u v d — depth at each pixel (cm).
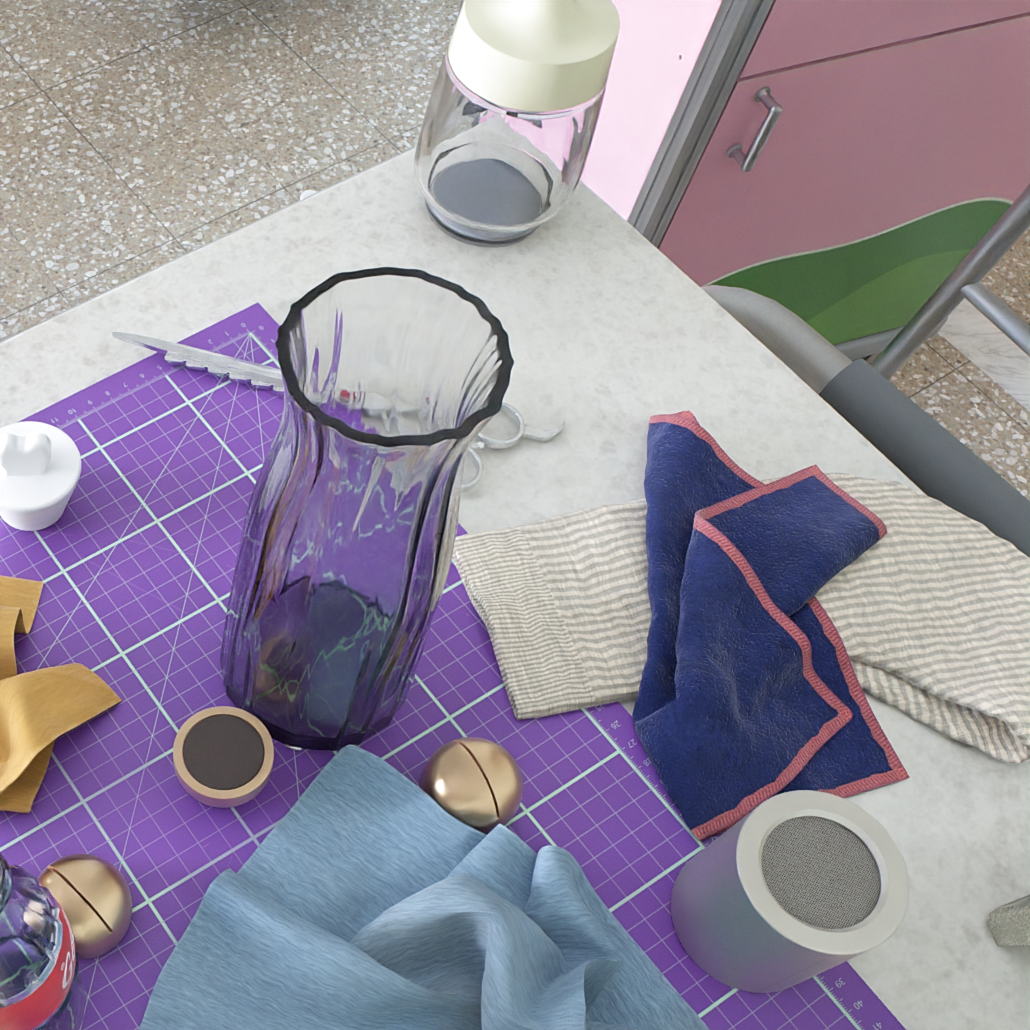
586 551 55.3
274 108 199.1
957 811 49.8
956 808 49.8
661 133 116.0
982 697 50.1
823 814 43.2
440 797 48.9
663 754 50.1
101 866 47.9
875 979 46.9
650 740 50.5
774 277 136.3
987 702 49.9
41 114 200.6
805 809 43.3
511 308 62.6
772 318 73.3
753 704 50.7
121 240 187.3
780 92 110.0
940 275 146.7
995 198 135.5
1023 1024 45.9
